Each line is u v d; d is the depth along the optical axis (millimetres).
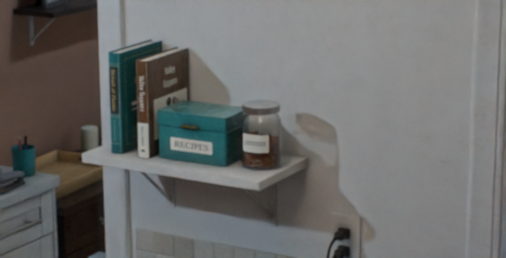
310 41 2870
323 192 2934
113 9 3086
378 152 2846
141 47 2980
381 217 2876
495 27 2642
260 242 3044
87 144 5424
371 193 2875
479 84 2681
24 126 5287
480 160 2716
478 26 2655
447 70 2727
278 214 3004
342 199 2914
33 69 5292
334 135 2890
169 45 3052
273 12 2899
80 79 5558
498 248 2748
